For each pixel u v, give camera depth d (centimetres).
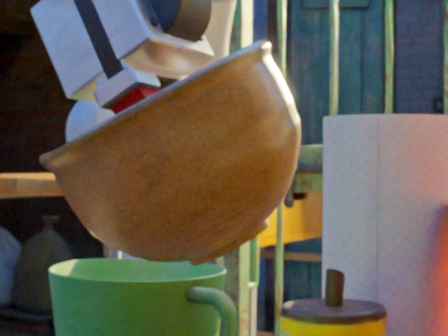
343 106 458.8
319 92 461.6
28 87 598.7
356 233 80.0
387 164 78.7
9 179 217.7
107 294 56.2
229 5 112.2
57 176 43.0
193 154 39.5
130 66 48.0
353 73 457.2
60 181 42.9
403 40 768.0
